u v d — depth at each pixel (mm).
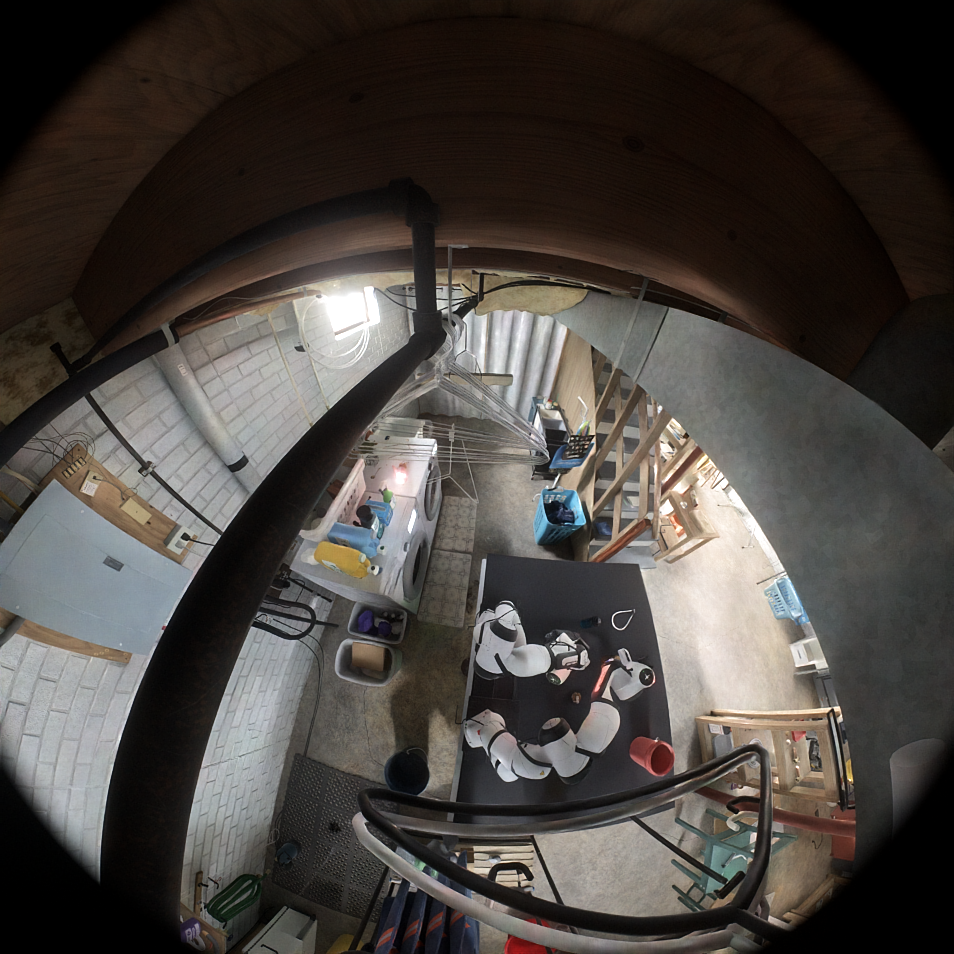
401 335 2747
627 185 109
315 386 1389
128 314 122
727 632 1419
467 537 2340
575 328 913
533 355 3030
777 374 157
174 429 521
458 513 2556
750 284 131
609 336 617
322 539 1075
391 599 1158
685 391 332
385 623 1355
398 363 137
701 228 115
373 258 442
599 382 2289
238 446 853
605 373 2198
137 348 175
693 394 313
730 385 234
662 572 2018
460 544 2276
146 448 416
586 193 124
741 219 90
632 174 101
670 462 1942
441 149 107
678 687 1179
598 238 153
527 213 147
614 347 592
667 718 700
